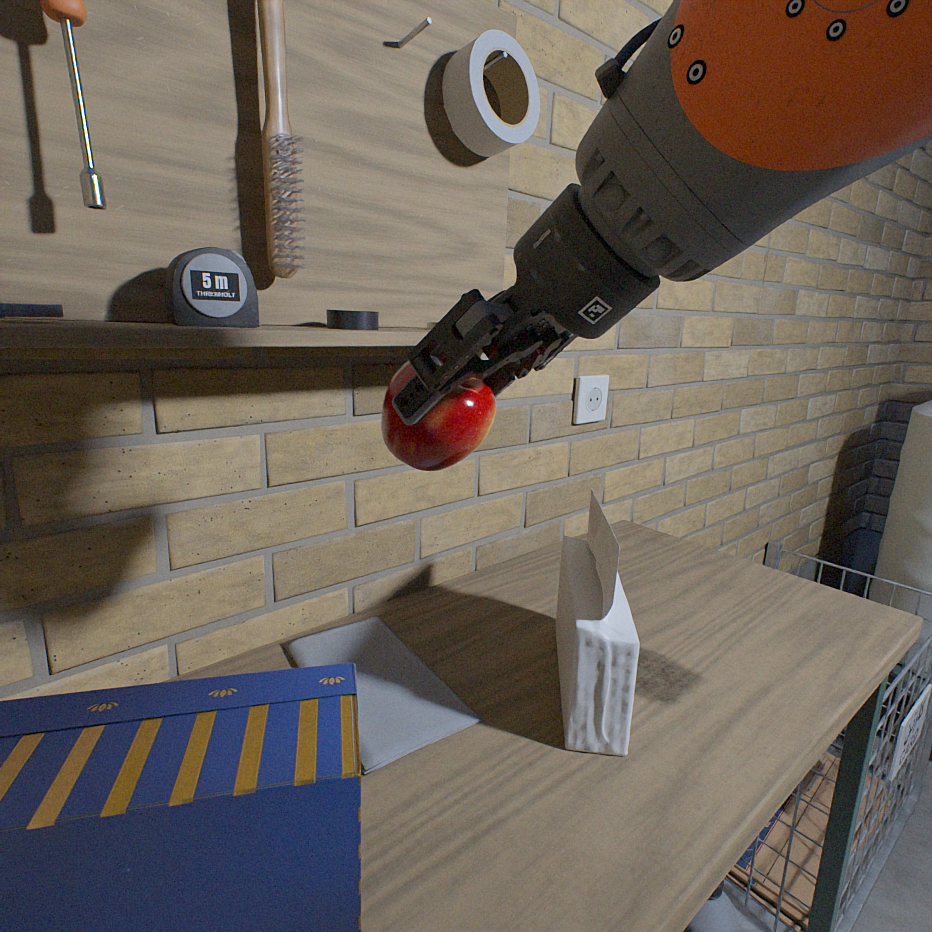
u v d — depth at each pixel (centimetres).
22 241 48.1
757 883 131.2
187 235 55.6
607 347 106.5
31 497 53.8
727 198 26.0
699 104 24.4
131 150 51.5
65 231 49.7
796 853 138.0
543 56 82.3
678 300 118.5
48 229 48.9
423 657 70.2
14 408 51.7
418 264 73.0
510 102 73.8
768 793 52.6
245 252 59.2
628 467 119.8
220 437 64.1
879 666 72.9
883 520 238.9
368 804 49.5
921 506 167.8
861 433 219.2
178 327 48.3
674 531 138.4
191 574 65.0
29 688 57.5
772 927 125.2
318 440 71.6
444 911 41.2
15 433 52.1
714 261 29.4
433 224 73.3
